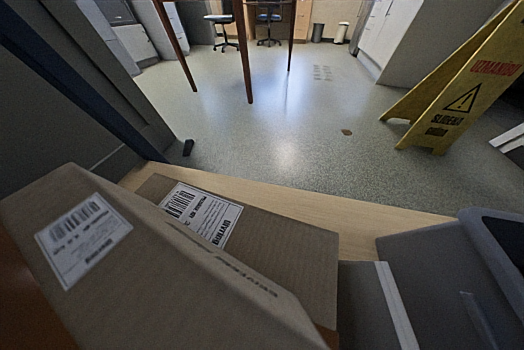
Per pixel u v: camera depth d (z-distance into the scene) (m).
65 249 0.058
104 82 0.450
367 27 1.850
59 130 0.374
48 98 0.346
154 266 0.057
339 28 2.859
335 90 1.292
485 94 0.536
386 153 0.748
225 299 0.051
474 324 0.114
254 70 1.645
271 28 3.264
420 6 0.958
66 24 0.344
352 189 0.598
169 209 0.161
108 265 0.056
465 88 0.540
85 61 0.397
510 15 0.401
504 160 0.732
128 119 0.543
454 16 0.956
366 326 0.120
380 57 1.408
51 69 0.204
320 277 0.124
